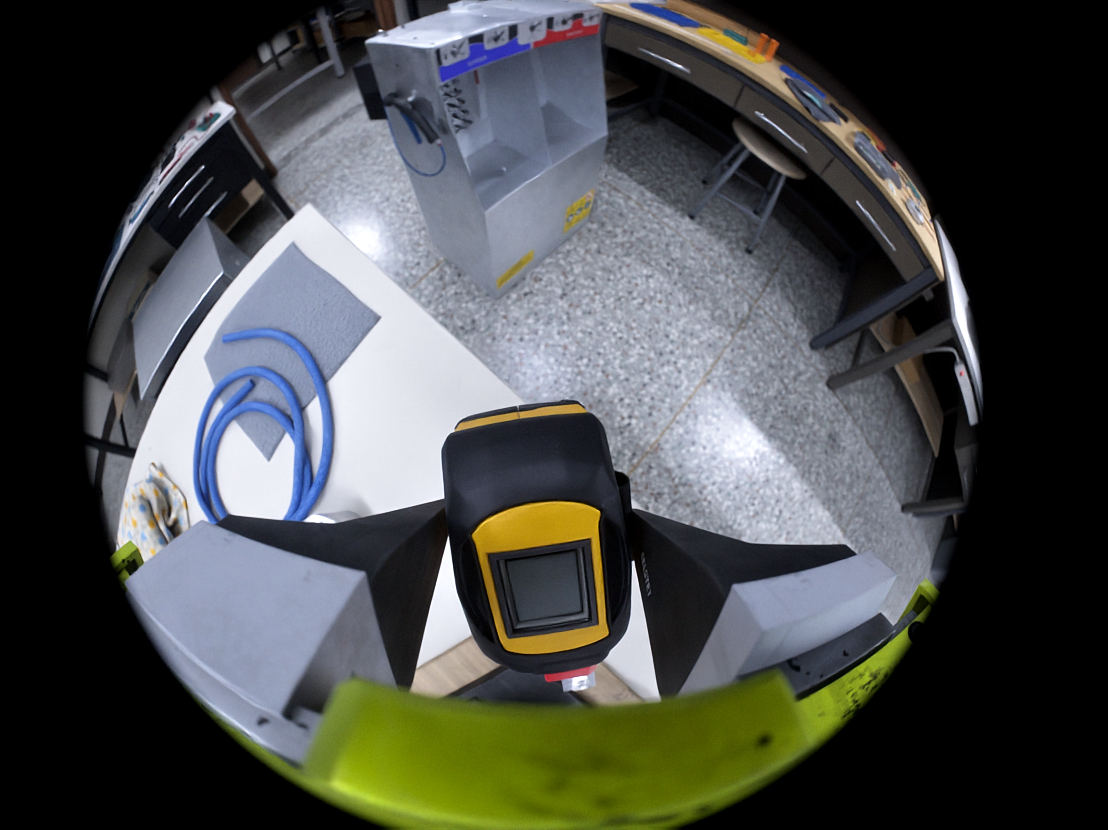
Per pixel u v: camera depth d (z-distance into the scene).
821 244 1.263
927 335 0.549
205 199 0.696
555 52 0.627
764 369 1.120
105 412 0.906
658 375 1.106
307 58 1.753
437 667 0.233
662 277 1.178
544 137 0.694
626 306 1.151
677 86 1.157
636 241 1.206
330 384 0.287
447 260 1.176
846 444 1.069
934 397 0.948
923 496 0.874
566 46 0.589
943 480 0.822
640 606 0.255
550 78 0.728
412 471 0.274
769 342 1.141
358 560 0.050
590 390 1.093
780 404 1.095
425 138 0.608
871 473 1.044
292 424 0.273
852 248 1.094
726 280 1.186
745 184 1.309
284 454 0.273
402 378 0.289
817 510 1.019
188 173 0.542
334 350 0.291
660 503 1.028
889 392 1.120
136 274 0.824
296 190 1.269
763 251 1.226
